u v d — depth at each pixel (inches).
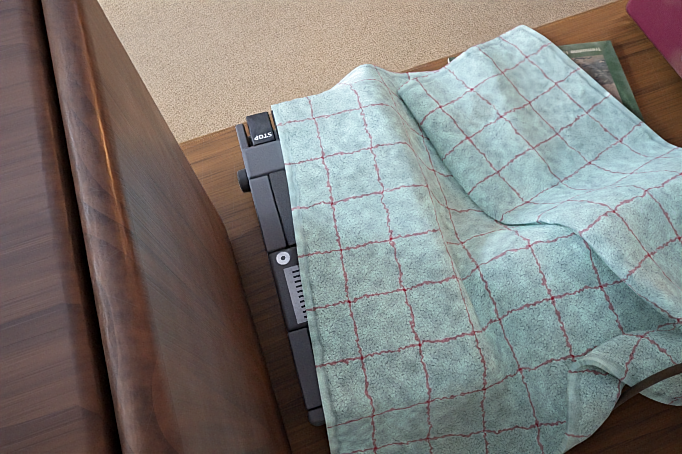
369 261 16.29
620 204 16.11
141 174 7.98
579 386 14.38
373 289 15.85
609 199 16.35
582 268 15.82
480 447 15.97
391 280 15.98
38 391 5.51
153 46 59.96
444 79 21.32
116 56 9.15
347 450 15.76
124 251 6.21
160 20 61.49
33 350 5.67
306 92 57.33
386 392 14.75
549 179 19.33
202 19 61.51
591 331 15.12
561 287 15.54
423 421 15.60
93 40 7.79
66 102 7.01
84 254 6.37
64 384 5.53
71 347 5.69
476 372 15.01
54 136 6.86
